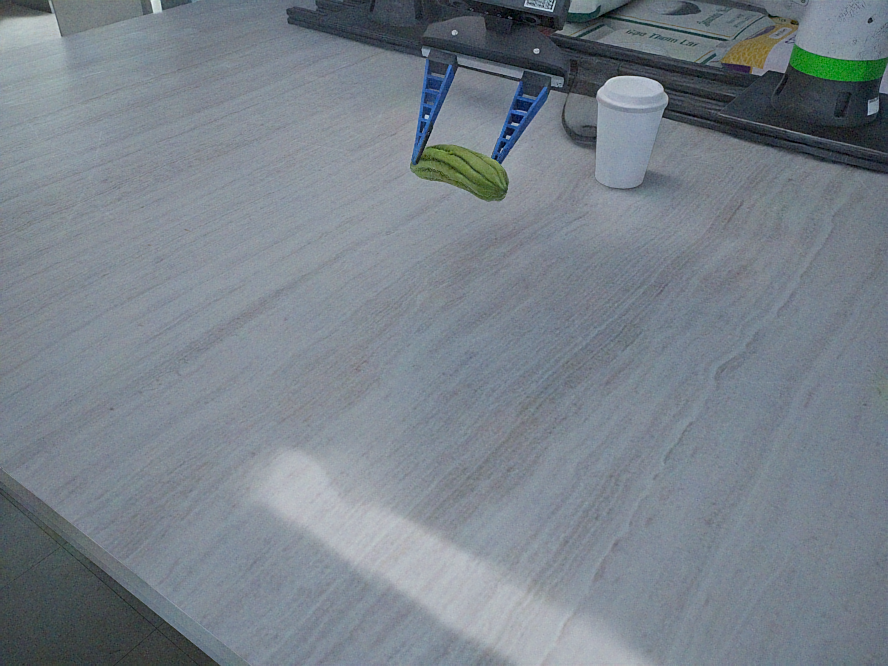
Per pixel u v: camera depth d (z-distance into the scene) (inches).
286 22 67.32
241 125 49.72
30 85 54.66
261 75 56.95
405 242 38.55
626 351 31.90
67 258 37.00
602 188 43.39
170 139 47.87
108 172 44.20
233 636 21.68
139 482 26.06
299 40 63.48
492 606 22.50
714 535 24.61
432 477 26.37
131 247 37.86
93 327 32.77
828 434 28.24
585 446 27.61
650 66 57.78
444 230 39.53
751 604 22.67
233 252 37.61
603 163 43.01
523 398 29.57
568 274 36.42
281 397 29.46
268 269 36.46
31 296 34.50
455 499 25.62
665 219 40.68
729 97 51.81
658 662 21.22
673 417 28.84
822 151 46.66
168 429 28.05
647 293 35.25
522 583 23.12
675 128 50.12
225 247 37.97
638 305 34.50
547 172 44.91
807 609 22.58
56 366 30.74
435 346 32.02
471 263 37.09
